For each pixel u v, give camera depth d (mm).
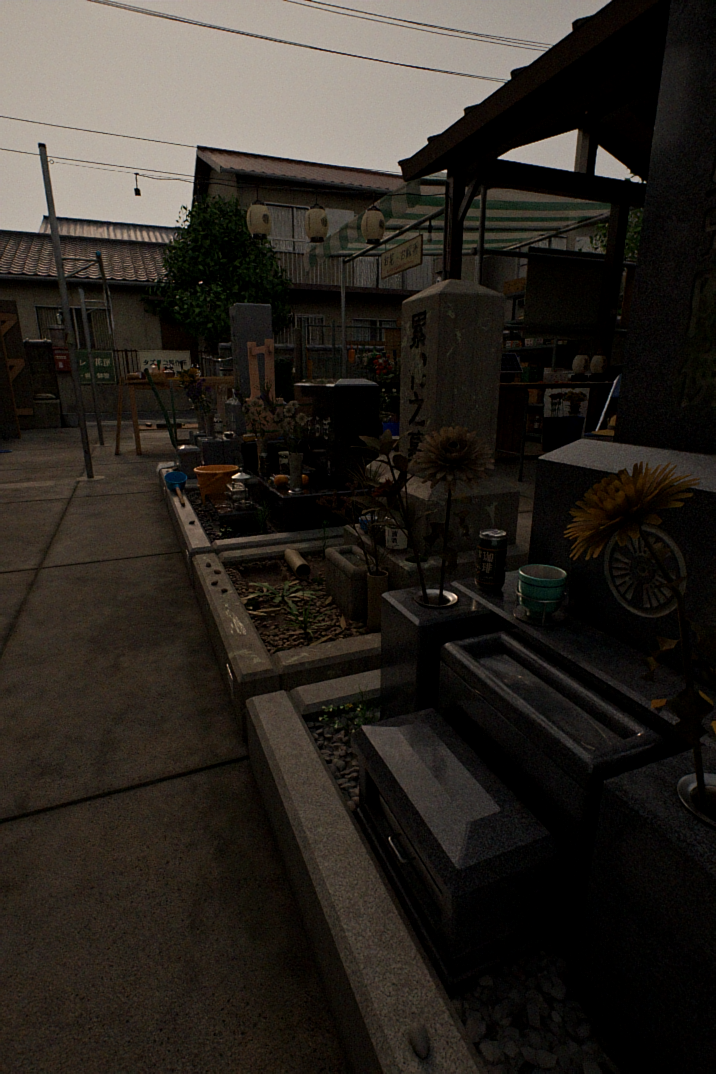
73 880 861
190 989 706
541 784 630
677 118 674
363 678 1136
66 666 1502
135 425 5565
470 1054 505
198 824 968
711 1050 436
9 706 1320
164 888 847
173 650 1587
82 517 3116
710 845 436
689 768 521
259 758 992
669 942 461
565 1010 569
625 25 2187
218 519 2295
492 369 1444
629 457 752
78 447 6298
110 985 712
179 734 1212
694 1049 450
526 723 643
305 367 7290
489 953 605
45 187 3712
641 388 764
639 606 734
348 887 671
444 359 1383
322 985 707
